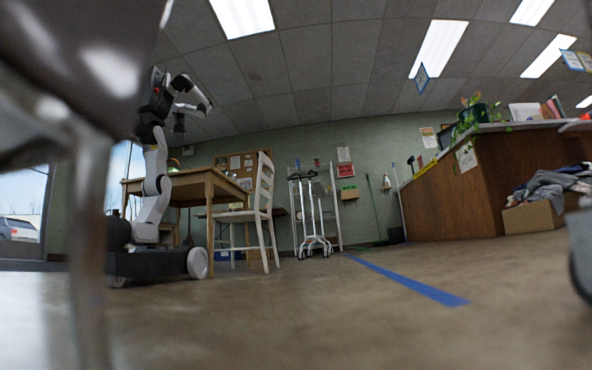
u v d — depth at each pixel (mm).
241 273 1630
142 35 235
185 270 1283
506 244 953
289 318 513
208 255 1455
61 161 198
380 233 3772
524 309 252
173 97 1546
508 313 265
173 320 499
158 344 344
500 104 3805
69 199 161
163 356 298
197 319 519
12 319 285
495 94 3477
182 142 4804
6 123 142
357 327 400
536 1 1479
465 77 3094
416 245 2454
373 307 513
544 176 1121
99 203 188
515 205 1319
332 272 1288
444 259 1028
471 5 1823
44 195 2058
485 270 589
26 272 941
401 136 4145
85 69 154
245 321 506
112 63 188
